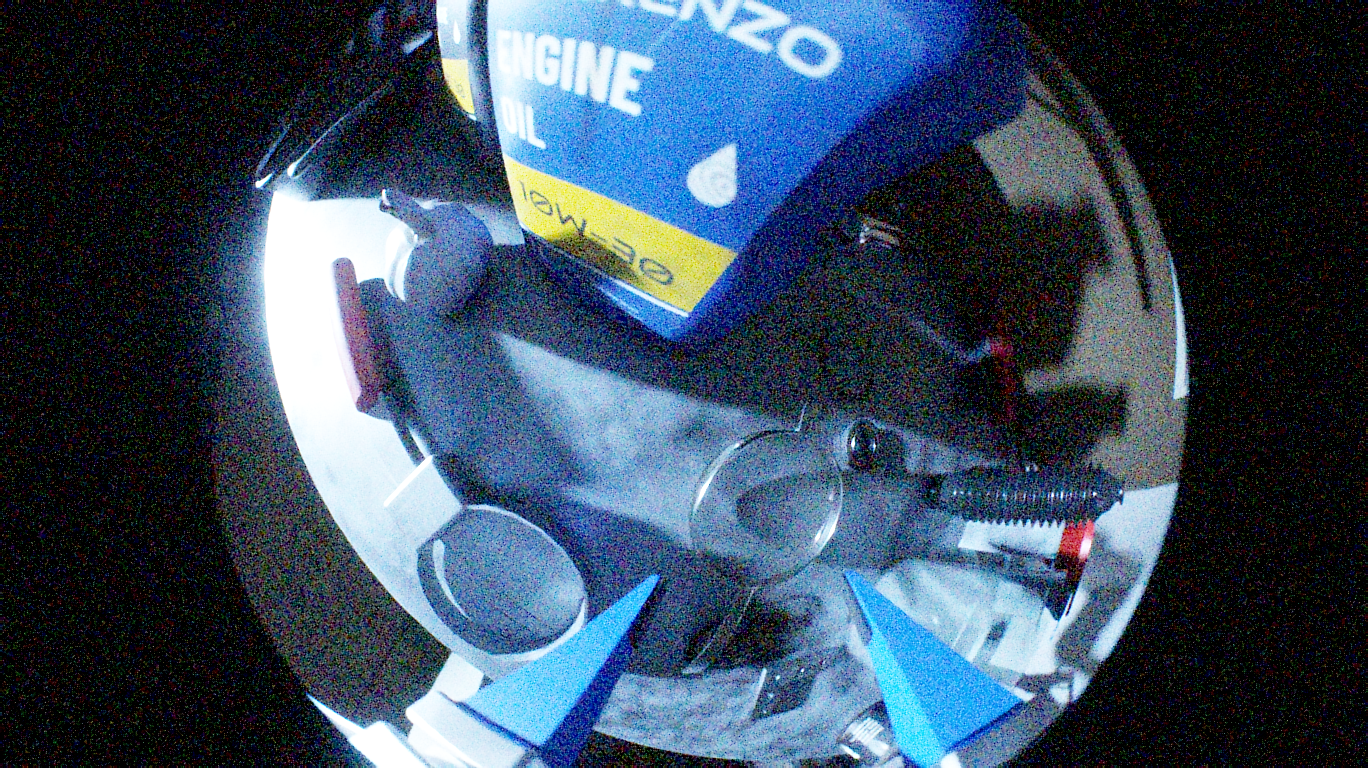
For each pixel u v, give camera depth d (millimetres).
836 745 140
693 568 137
